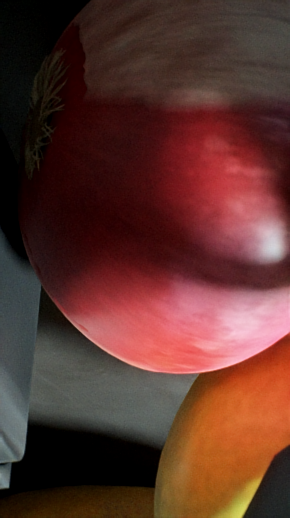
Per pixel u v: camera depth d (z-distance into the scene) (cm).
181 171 9.1
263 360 12.2
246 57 9.2
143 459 21.9
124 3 10.0
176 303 9.6
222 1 9.5
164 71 9.3
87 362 18.8
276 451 11.3
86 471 22.2
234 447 11.6
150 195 9.2
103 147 9.5
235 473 11.4
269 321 9.9
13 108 13.9
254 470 11.3
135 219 9.3
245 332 10.0
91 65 9.8
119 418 20.5
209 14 9.4
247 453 11.4
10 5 12.5
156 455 21.8
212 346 10.1
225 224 9.1
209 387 12.5
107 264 9.7
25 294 11.8
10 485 22.6
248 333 10.0
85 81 9.8
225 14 9.4
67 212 9.9
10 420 10.6
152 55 9.4
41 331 18.0
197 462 11.8
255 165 9.1
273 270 9.4
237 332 9.9
